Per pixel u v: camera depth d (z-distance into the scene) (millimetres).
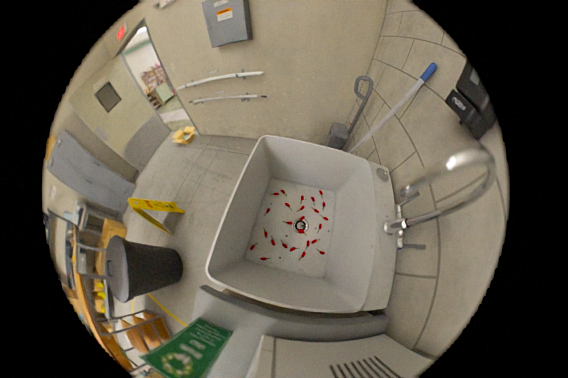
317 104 963
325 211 637
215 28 344
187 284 868
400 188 123
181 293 813
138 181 1453
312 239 578
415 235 205
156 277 570
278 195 685
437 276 85
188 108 1277
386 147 415
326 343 130
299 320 186
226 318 179
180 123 2093
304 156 509
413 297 120
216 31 372
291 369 65
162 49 407
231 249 403
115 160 1035
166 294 775
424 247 139
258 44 544
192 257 999
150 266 556
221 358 114
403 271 199
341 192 615
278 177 721
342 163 471
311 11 229
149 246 697
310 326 169
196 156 1572
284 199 674
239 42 526
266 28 409
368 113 579
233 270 361
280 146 496
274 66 718
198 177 1408
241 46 562
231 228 379
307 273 506
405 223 237
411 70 152
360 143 493
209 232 1118
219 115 1360
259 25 386
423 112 177
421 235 184
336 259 455
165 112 2642
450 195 110
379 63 344
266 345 122
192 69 742
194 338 101
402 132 303
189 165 1506
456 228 77
